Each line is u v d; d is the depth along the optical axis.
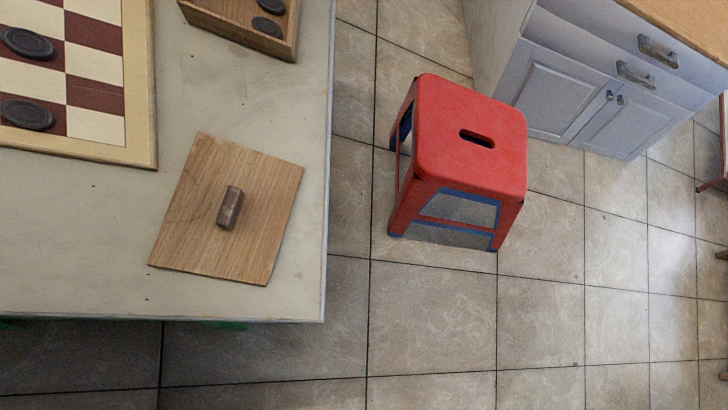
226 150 0.492
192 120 0.480
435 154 0.875
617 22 1.012
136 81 0.446
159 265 0.450
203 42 0.490
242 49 0.513
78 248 0.419
